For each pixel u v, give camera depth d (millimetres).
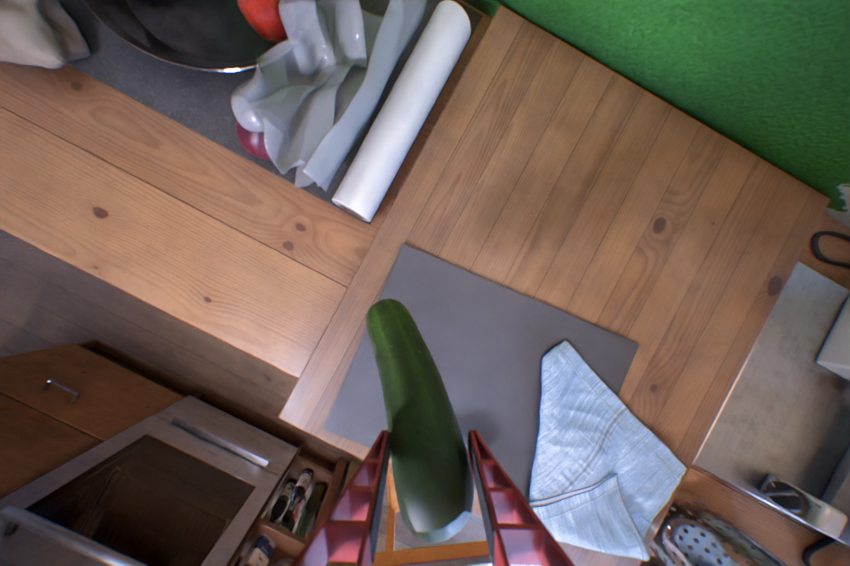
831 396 378
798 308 375
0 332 1237
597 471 332
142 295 354
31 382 924
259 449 1102
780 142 338
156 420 994
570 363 336
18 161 346
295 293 363
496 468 118
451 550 554
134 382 1124
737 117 336
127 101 351
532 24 342
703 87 324
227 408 1284
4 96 344
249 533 845
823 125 302
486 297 340
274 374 1292
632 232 351
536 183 345
